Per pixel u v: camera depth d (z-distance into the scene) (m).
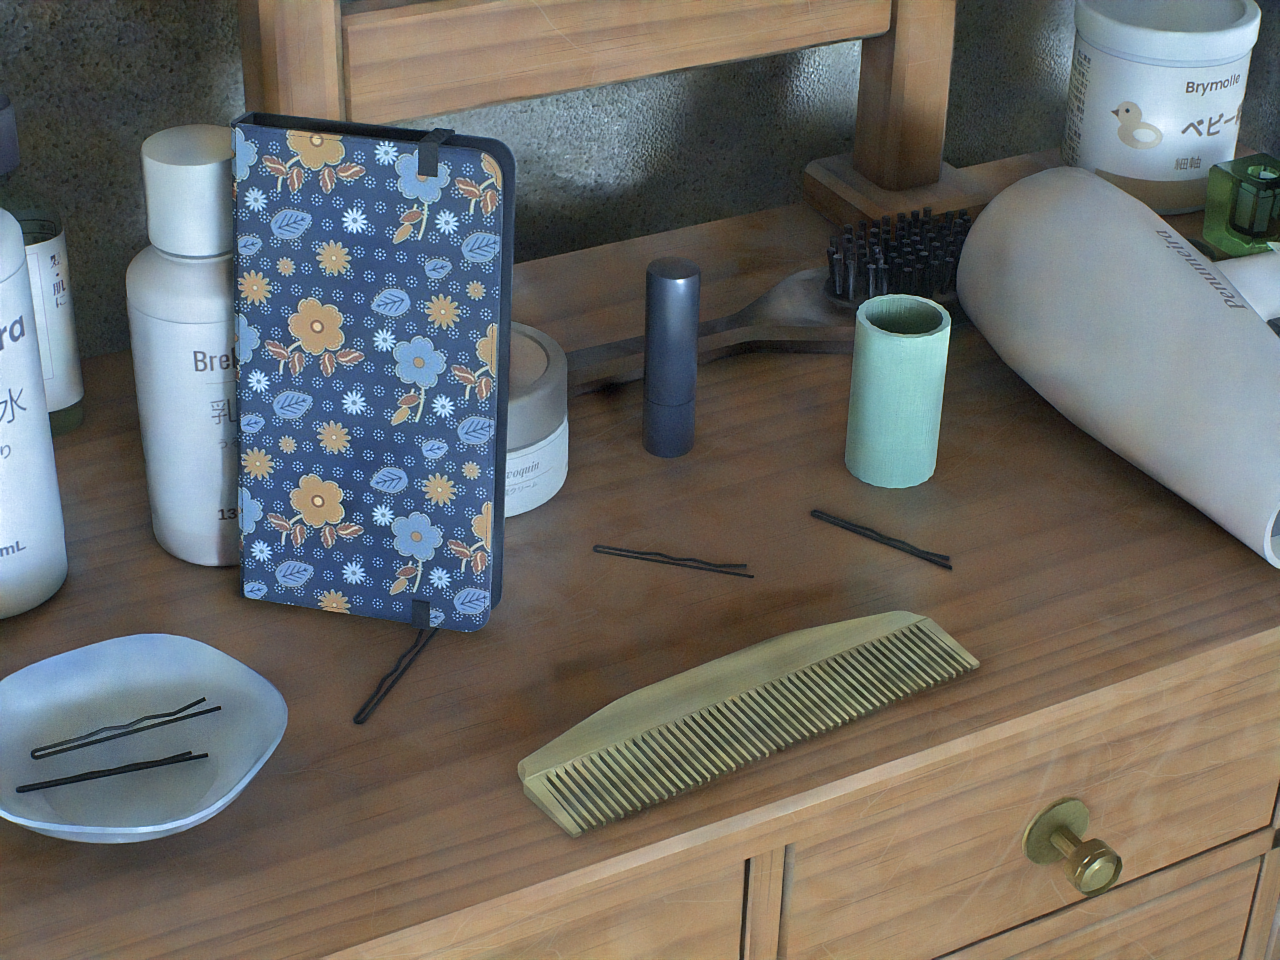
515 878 0.610
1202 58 0.939
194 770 0.638
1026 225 0.804
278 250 0.663
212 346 0.687
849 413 0.787
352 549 0.698
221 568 0.733
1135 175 0.971
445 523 0.687
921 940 0.715
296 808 0.632
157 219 0.678
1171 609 0.725
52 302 0.773
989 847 0.708
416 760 0.652
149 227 0.684
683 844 0.626
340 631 0.705
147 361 0.697
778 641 0.697
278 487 0.695
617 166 1.016
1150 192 0.973
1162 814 0.747
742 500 0.775
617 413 0.824
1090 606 0.725
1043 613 0.721
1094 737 0.707
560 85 0.844
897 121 0.926
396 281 0.659
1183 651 0.705
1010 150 1.128
